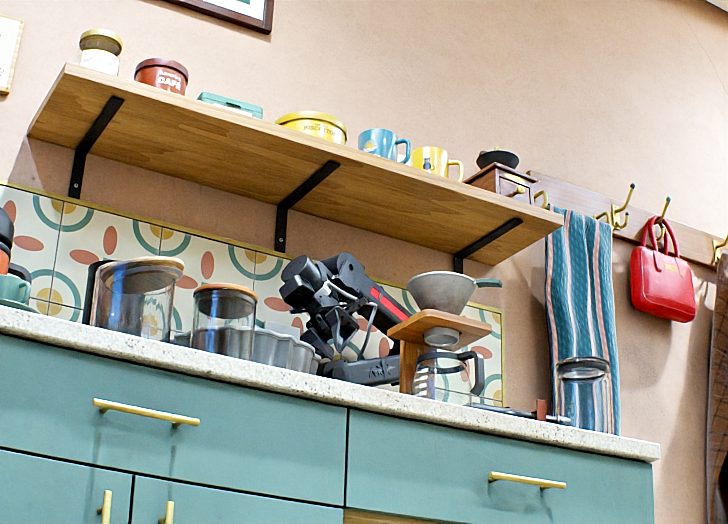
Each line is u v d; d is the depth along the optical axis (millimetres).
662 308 2678
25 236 1994
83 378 1480
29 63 2128
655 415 2634
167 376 1543
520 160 2699
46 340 1469
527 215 2300
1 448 1400
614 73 3005
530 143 2737
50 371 1460
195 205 2207
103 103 1960
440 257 2469
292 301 1961
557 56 2907
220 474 1530
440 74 2666
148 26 2298
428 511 1675
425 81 2633
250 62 2397
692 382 2739
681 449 2641
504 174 2344
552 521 1784
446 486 1707
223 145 2085
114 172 2142
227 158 2129
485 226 2353
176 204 2186
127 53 2250
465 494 1719
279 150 2096
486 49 2778
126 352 1508
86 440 1452
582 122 2864
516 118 2744
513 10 2885
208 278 2154
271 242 2265
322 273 2027
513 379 2452
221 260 2182
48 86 2133
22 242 1987
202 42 2352
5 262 1762
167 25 2323
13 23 2125
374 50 2588
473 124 2662
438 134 2594
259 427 1586
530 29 2892
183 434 1524
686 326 2798
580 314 2506
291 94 2421
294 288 1943
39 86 2123
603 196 2775
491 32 2811
